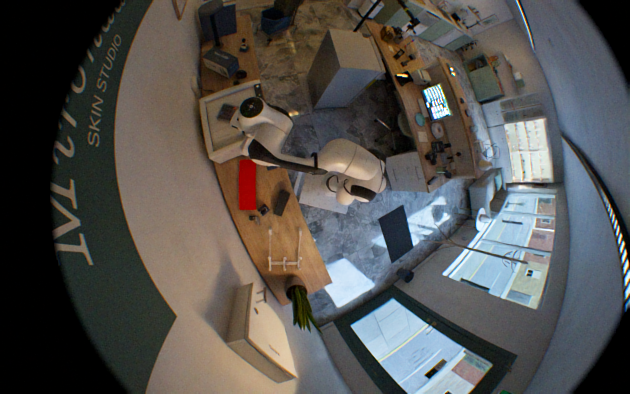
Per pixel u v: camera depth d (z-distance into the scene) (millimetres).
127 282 81
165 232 260
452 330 1300
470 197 3111
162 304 141
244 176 896
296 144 1810
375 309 2091
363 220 2198
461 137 1659
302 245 1089
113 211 92
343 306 2123
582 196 714
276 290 1011
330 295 2036
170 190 335
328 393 555
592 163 395
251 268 873
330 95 1582
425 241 2744
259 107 390
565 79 522
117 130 105
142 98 181
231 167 883
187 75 502
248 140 544
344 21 1952
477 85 3492
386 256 2387
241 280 641
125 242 108
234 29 708
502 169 3276
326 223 1991
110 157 88
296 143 1809
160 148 301
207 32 575
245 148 553
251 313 404
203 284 340
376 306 2139
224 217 784
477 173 1555
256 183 956
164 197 295
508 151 3619
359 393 903
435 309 1704
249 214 941
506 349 700
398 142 2408
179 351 110
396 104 2307
